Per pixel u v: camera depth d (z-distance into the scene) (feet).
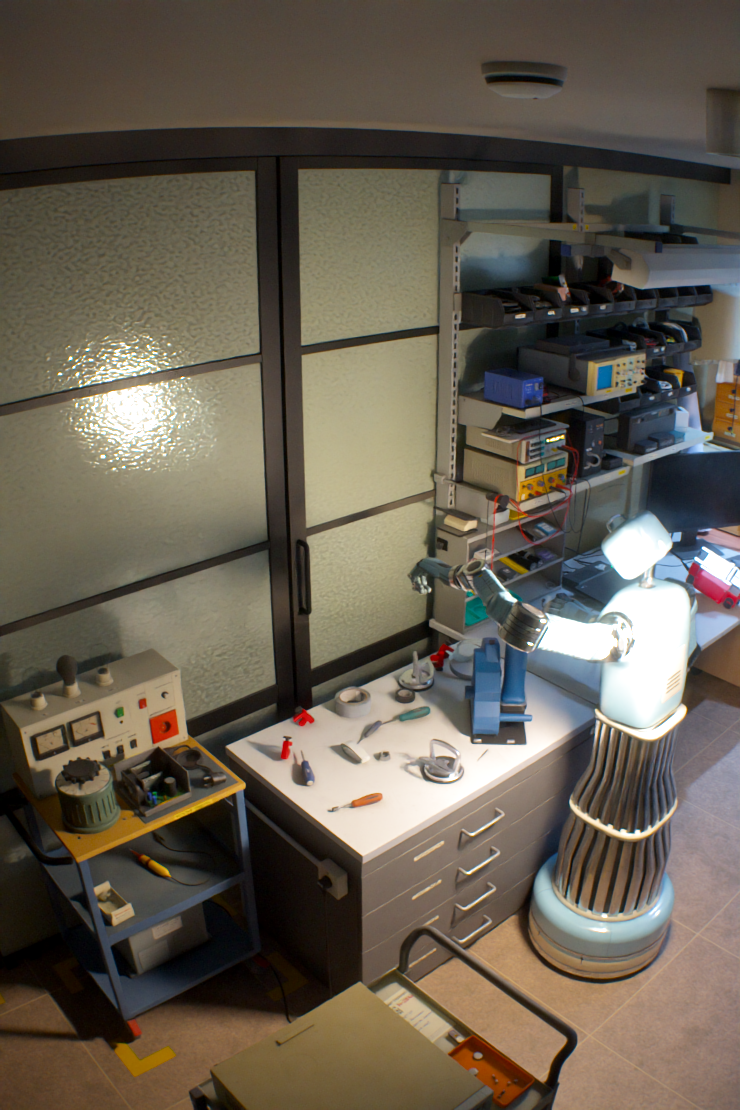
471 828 8.328
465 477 10.461
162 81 3.656
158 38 2.487
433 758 8.372
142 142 6.919
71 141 6.517
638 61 2.860
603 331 11.400
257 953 9.137
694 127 5.631
